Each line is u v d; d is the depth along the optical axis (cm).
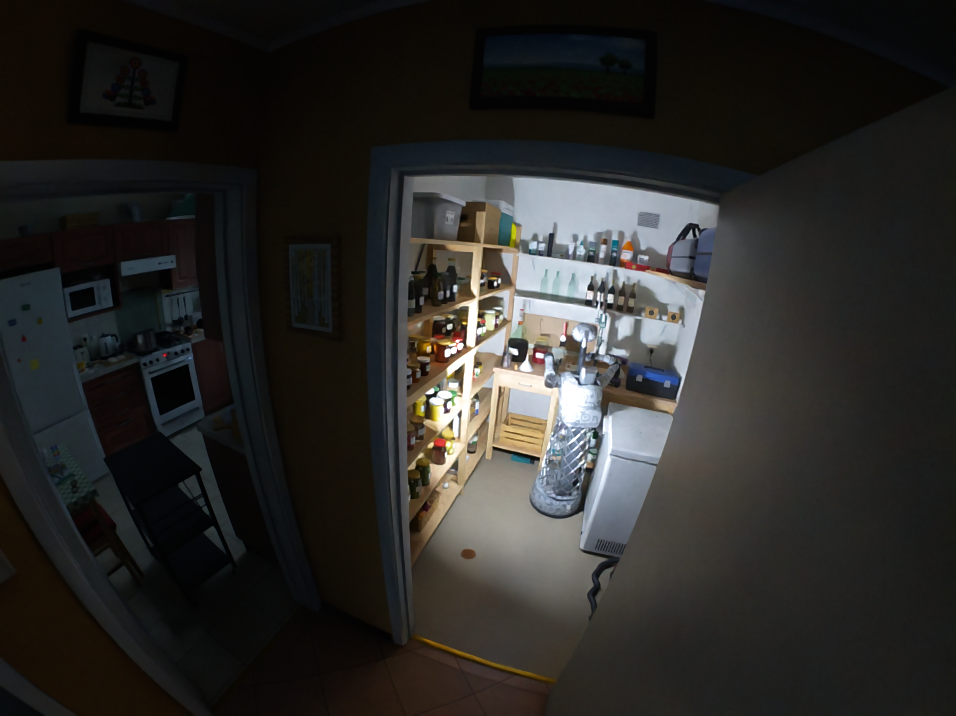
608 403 270.0
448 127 70.3
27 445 46.9
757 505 32.6
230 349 108.7
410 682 134.5
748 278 44.3
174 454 149.0
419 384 167.4
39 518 41.8
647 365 270.9
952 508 8.6
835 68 35.8
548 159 66.0
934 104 8.0
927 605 8.2
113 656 55.3
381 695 126.1
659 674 41.2
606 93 56.6
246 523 173.7
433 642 156.4
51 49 22.7
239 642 133.4
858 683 10.3
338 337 97.3
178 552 162.0
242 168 83.6
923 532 10.2
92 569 63.6
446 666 144.6
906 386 13.9
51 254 152.3
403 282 94.9
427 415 212.7
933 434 11.0
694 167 56.8
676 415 74.3
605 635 80.9
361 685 129.1
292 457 126.5
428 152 72.6
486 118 67.2
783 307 33.6
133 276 255.2
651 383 256.3
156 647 82.4
